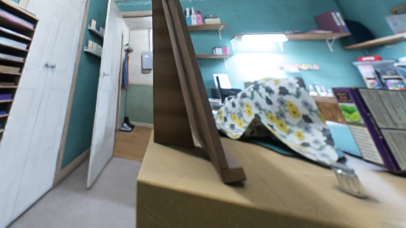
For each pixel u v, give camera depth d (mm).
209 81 2331
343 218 98
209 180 130
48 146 1490
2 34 904
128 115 4155
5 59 846
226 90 1913
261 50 2324
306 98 227
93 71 2482
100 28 2723
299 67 2119
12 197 1129
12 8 911
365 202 115
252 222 102
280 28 2377
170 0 240
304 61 2144
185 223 109
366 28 1974
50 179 1494
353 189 122
